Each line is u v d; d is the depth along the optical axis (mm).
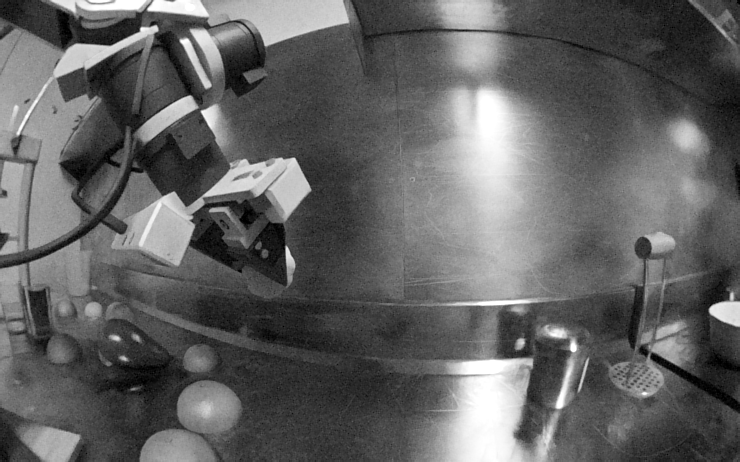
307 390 262
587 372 210
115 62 66
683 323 177
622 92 246
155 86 91
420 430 187
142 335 231
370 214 358
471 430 175
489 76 316
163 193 126
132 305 478
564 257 288
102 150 600
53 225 556
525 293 303
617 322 239
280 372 301
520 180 307
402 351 321
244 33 127
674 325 189
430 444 165
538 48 291
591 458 85
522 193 307
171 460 87
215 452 122
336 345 344
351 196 365
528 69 299
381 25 334
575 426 132
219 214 130
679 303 190
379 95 359
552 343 189
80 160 601
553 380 178
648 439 61
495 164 317
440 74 336
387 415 216
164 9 71
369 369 319
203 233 183
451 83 332
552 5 203
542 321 276
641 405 104
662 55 147
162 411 162
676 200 214
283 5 421
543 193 298
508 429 163
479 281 320
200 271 440
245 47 132
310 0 403
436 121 338
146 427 129
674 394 79
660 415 73
